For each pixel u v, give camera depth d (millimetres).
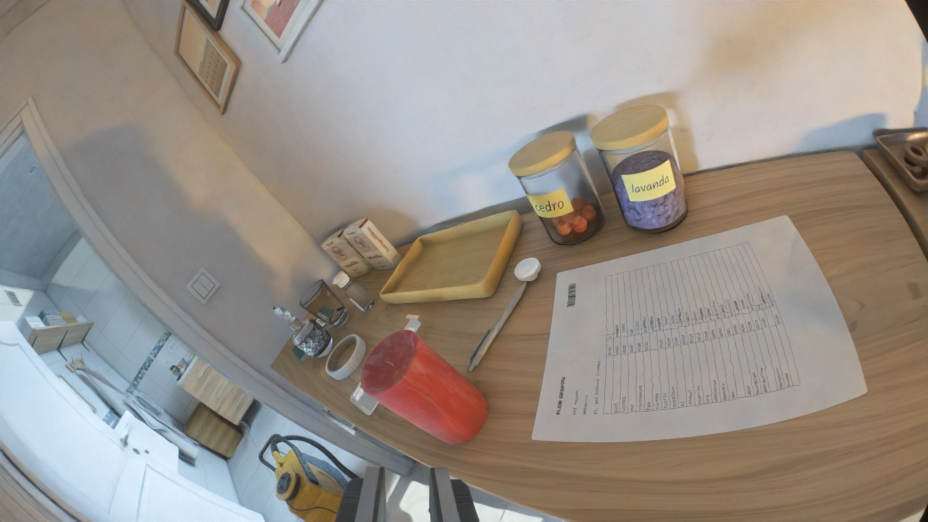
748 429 132
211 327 741
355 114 530
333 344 619
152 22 450
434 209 647
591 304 308
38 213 806
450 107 446
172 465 1200
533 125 411
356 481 94
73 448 469
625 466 178
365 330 576
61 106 318
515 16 297
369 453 1057
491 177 520
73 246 1464
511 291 405
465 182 554
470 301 444
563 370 275
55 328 861
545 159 320
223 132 760
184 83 639
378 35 384
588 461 199
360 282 781
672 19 211
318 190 781
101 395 1205
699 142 302
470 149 493
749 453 120
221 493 1559
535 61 336
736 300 198
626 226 353
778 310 162
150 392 1976
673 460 157
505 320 369
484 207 582
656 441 176
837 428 74
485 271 465
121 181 540
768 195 225
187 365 2126
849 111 118
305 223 963
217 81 572
